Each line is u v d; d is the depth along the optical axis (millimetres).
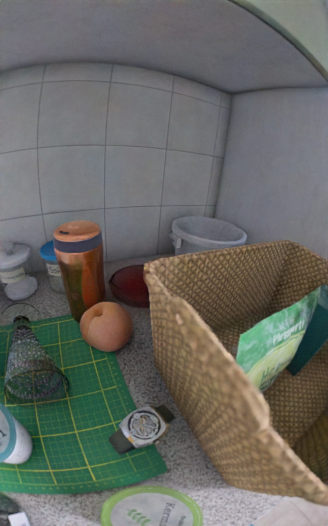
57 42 150
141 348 295
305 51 126
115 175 419
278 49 152
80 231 246
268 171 398
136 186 455
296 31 96
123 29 153
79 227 256
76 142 344
